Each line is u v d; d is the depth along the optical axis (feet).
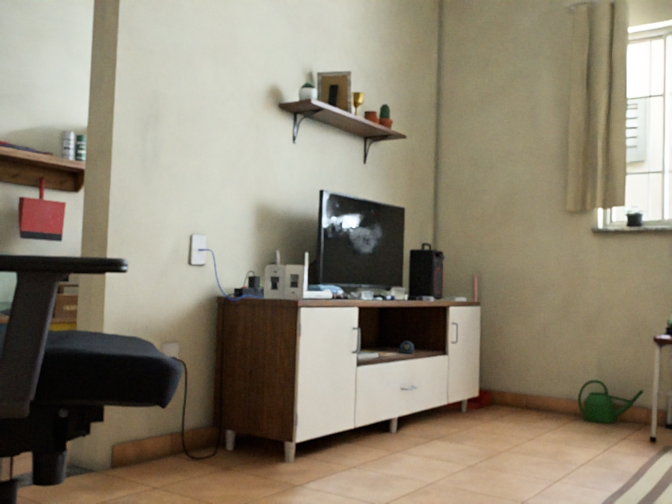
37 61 12.732
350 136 12.119
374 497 7.329
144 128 8.516
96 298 8.141
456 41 14.597
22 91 12.498
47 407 4.305
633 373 12.274
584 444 10.274
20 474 7.735
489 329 13.816
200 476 7.898
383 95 13.001
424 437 10.384
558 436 10.787
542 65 13.528
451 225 14.413
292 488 7.553
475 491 7.674
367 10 12.560
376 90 12.803
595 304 12.706
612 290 12.555
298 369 8.499
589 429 11.433
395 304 10.384
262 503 7.002
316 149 11.328
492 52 14.129
